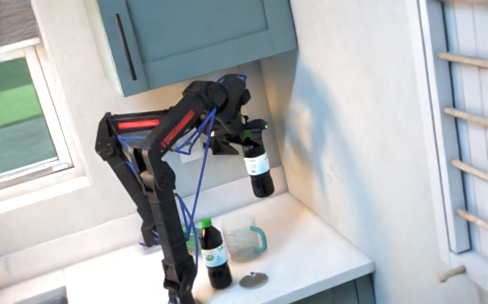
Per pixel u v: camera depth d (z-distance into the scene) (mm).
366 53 1483
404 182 1500
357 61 1538
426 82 1196
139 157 1665
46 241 2170
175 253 1690
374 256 1803
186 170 2254
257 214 2251
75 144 2223
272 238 2062
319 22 1674
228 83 1757
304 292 1768
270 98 2248
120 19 1690
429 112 1217
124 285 1986
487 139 1138
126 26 1699
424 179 1408
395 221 1608
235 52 1805
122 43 1666
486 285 1214
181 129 1659
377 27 1399
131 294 1926
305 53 1826
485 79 1093
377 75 1465
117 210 2216
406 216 1543
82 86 2077
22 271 2155
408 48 1307
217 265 1807
